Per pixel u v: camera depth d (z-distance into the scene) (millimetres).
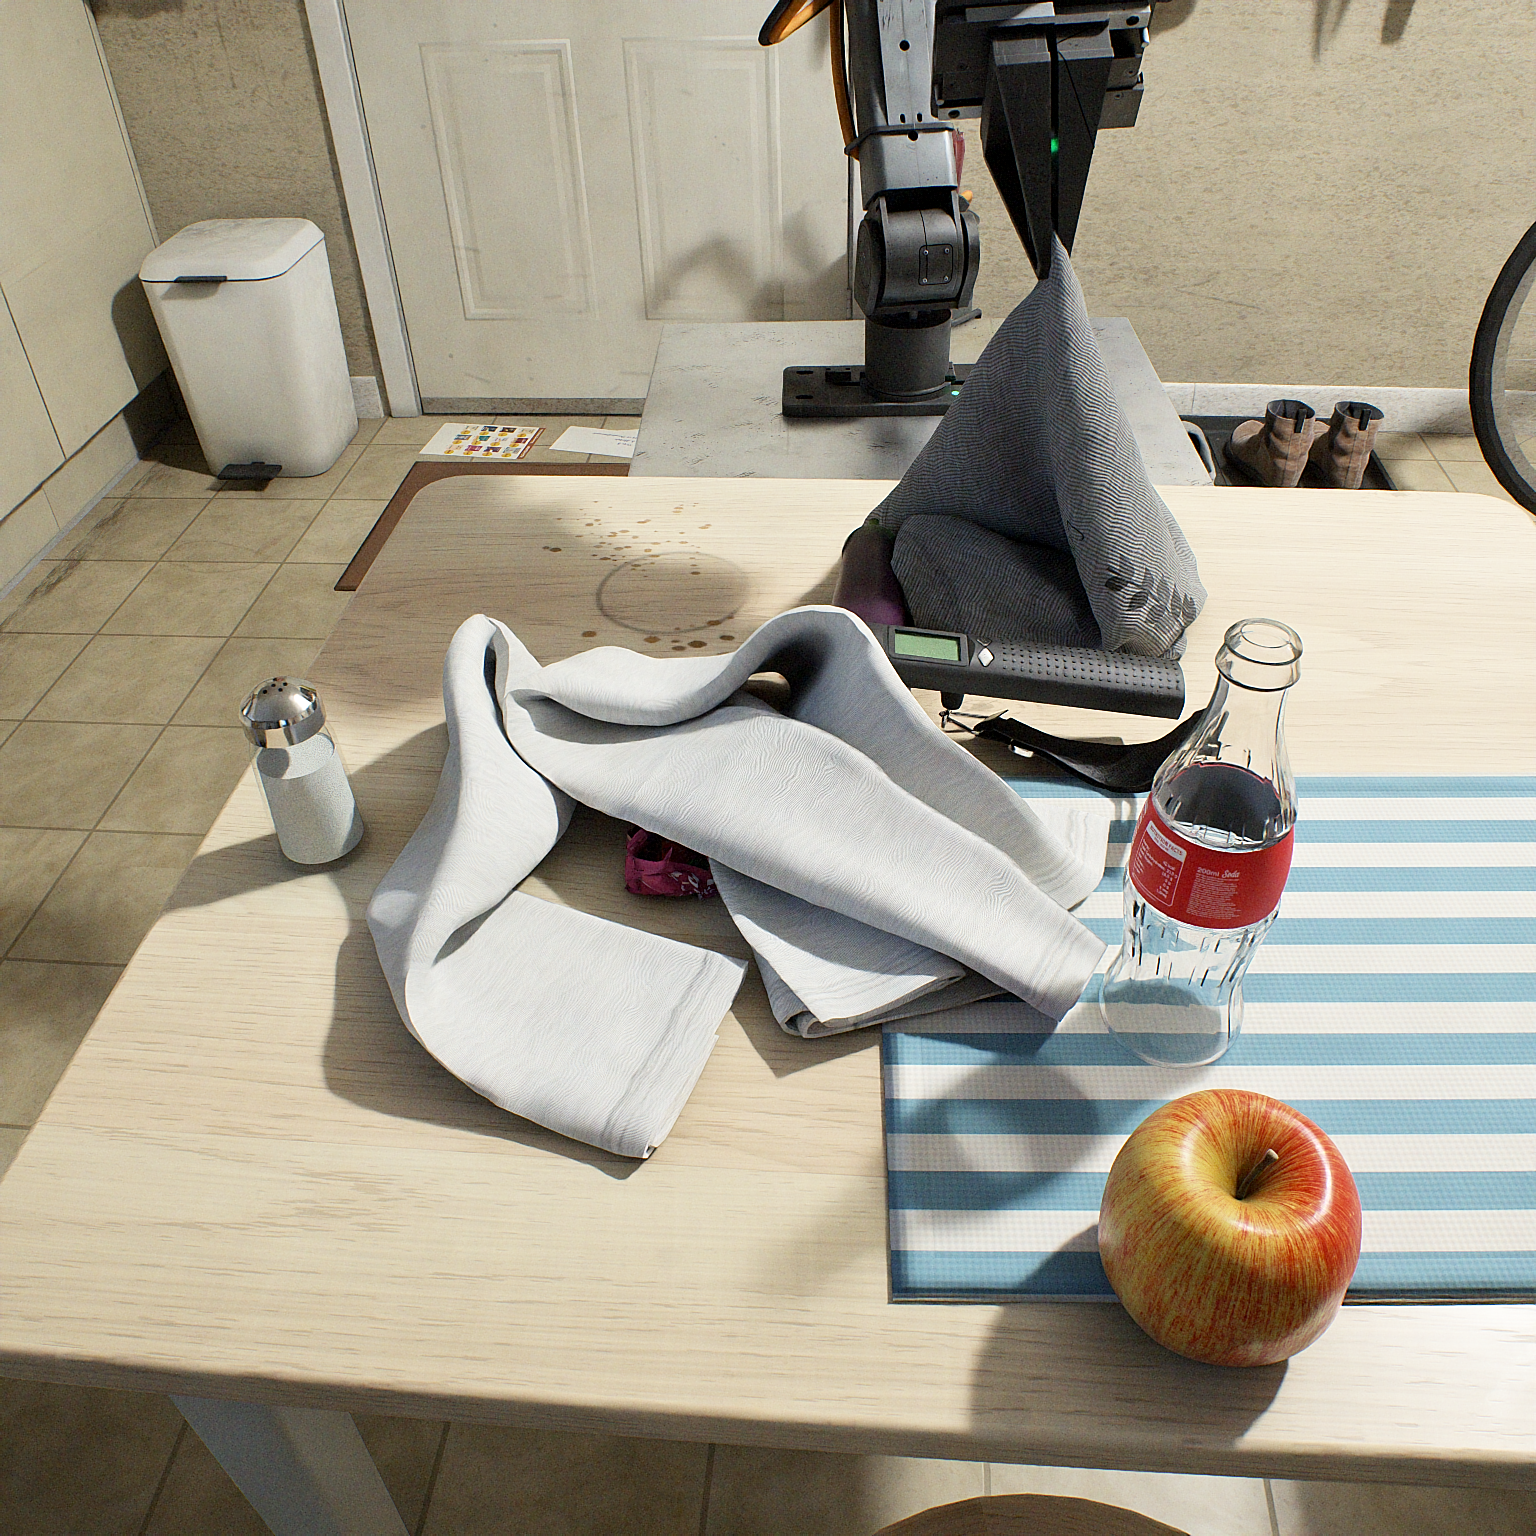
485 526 813
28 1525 1050
